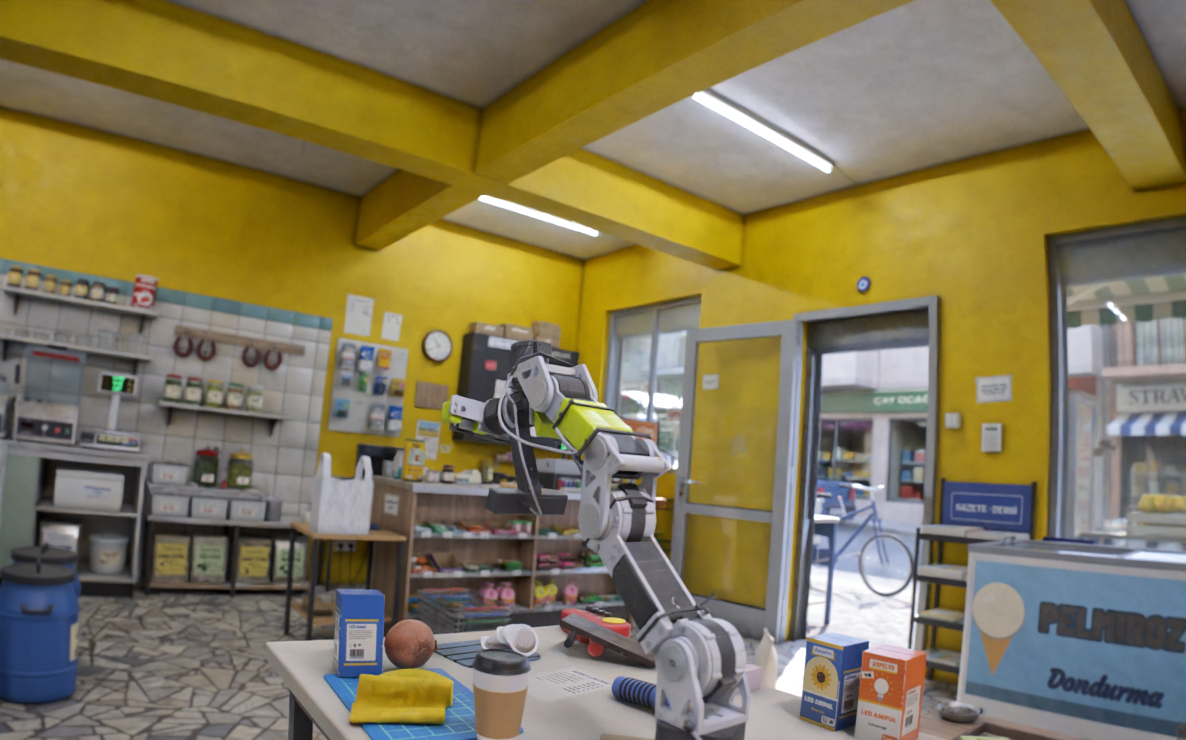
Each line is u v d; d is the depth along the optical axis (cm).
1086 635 236.4
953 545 372.3
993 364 369.5
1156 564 221.8
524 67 344.5
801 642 452.0
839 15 222.3
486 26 309.4
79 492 367.9
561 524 448.4
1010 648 258.0
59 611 220.2
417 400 567.7
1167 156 278.1
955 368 386.8
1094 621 235.2
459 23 307.5
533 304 645.0
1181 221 304.1
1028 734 143.6
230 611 390.6
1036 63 291.3
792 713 94.4
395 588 360.8
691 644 68.7
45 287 384.4
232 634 345.4
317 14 300.3
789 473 457.4
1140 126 258.3
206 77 296.0
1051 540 319.8
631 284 623.4
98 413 417.6
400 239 520.7
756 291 511.4
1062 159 349.9
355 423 533.5
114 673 257.8
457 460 588.9
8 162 382.9
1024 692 250.2
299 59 324.8
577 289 677.5
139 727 213.5
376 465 527.1
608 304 644.9
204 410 460.6
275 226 500.8
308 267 516.2
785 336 472.3
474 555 408.1
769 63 323.8
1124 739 217.9
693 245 494.2
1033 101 323.4
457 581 400.1
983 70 304.5
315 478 352.3
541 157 360.5
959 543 369.7
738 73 266.2
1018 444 352.6
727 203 510.9
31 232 393.0
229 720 236.0
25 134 389.4
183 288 457.3
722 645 68.8
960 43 286.8
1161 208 307.4
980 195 386.4
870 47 300.4
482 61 340.3
